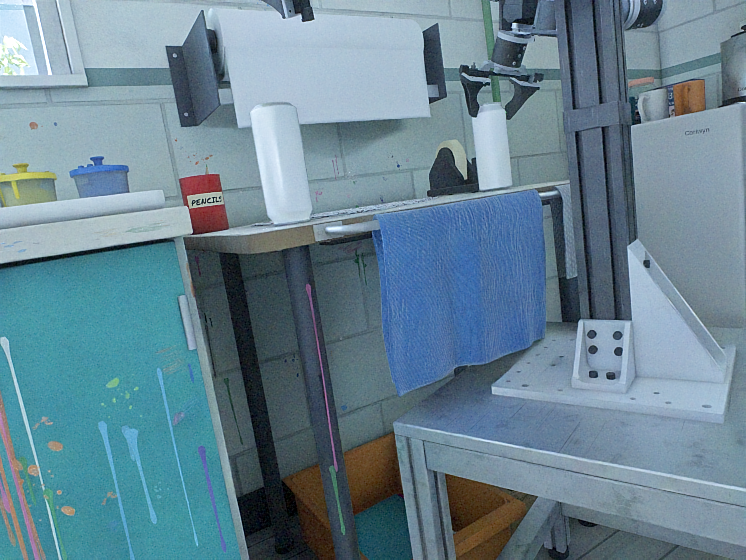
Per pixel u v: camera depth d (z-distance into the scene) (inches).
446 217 25.85
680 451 18.37
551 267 66.59
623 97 23.36
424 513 24.23
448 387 27.44
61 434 19.88
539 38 62.89
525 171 63.10
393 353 24.48
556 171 65.93
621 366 23.21
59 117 38.12
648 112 59.72
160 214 20.45
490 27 54.87
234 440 46.57
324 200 49.60
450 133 56.84
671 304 22.90
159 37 41.24
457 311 26.83
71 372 19.92
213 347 45.07
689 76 72.84
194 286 43.90
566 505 37.58
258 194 46.25
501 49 35.55
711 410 20.15
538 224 29.13
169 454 22.00
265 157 27.59
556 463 19.52
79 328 19.97
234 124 44.75
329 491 29.62
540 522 35.40
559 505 37.85
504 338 28.34
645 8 27.24
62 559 20.15
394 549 41.70
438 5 54.92
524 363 28.24
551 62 64.22
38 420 19.45
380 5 51.33
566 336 31.80
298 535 46.55
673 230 55.24
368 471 49.46
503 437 21.26
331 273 50.48
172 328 21.74
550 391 24.13
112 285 20.46
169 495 22.11
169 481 22.07
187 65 41.73
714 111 49.44
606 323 24.45
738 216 49.50
